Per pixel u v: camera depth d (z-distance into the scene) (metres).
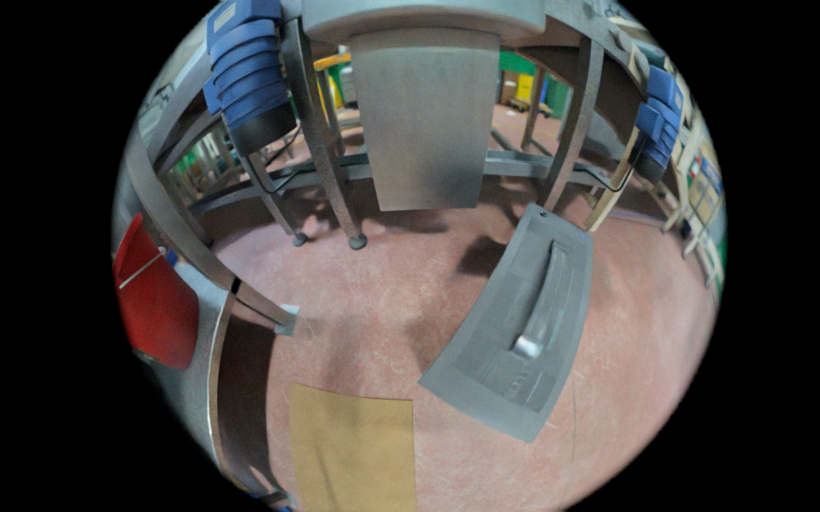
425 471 0.170
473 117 0.230
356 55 0.155
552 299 0.178
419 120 0.237
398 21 0.105
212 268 0.184
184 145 0.191
